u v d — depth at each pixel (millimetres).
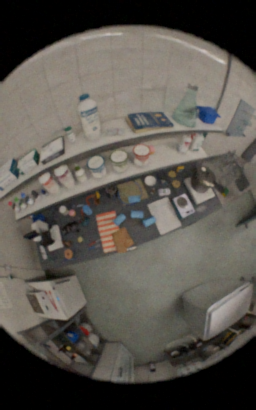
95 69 297
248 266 1656
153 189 1182
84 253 1050
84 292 1637
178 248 1914
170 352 920
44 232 942
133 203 1195
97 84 391
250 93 340
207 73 334
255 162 1800
